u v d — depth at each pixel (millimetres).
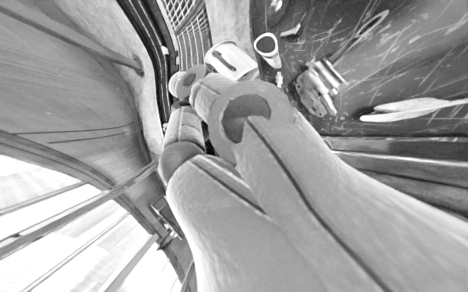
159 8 1186
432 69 283
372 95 306
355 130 345
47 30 1379
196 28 1076
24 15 1324
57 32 1383
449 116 302
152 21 1204
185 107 64
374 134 336
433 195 905
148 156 3075
